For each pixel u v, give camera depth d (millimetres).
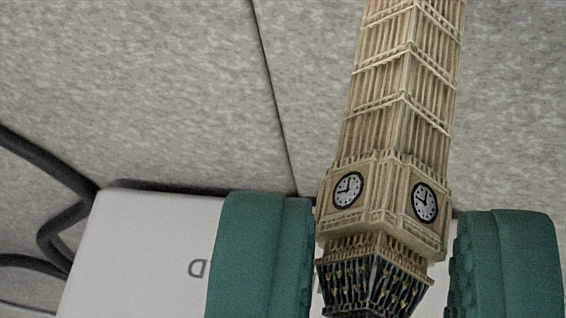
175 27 197
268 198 106
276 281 96
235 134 236
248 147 241
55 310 442
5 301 450
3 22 210
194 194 276
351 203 115
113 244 259
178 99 226
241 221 102
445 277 232
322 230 117
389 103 123
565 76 183
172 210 262
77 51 215
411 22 129
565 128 200
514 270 96
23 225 337
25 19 207
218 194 272
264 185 260
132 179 276
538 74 184
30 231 342
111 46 210
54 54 219
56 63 222
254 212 103
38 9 202
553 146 208
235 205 105
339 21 183
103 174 278
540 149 210
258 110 222
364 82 131
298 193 262
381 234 112
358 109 129
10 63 227
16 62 226
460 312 102
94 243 261
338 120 218
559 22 168
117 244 259
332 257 116
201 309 242
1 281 417
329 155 235
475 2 168
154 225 260
